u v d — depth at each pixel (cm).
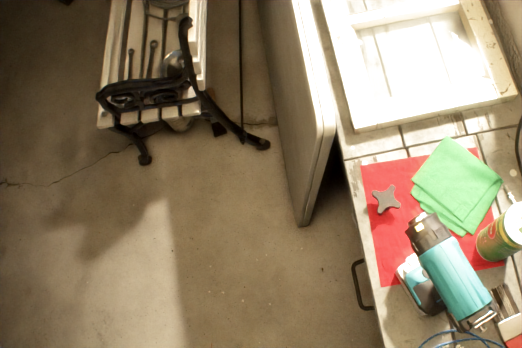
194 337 156.2
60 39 193.0
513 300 78.6
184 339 156.2
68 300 161.9
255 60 182.2
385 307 81.1
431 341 79.1
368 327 153.8
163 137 176.1
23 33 196.4
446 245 58.4
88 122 180.4
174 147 174.7
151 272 162.8
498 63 88.5
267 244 162.9
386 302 81.3
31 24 197.4
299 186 133.4
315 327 154.8
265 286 159.2
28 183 175.4
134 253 165.0
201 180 170.5
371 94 89.0
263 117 175.4
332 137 91.6
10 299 163.3
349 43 91.4
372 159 88.1
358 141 89.2
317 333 154.3
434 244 58.7
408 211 85.1
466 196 84.2
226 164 171.5
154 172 172.6
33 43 194.1
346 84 89.1
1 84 189.6
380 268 82.8
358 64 90.1
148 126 177.8
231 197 168.2
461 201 84.0
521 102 89.3
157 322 158.1
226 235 164.7
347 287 157.6
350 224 163.0
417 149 88.1
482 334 78.8
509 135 87.7
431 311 73.7
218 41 185.7
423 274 74.5
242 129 159.3
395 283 81.9
